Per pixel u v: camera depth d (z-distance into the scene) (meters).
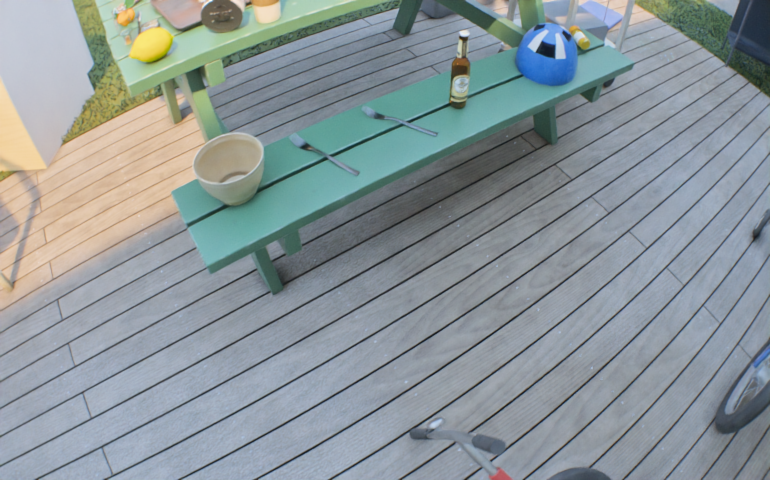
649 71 2.254
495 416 1.239
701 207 1.681
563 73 1.371
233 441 1.195
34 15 1.571
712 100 2.138
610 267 1.520
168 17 1.093
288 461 1.175
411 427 1.227
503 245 1.577
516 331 1.391
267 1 1.022
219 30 1.045
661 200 1.699
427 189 1.723
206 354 1.347
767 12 2.140
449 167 1.788
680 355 1.315
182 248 1.575
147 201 1.705
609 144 1.882
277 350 1.361
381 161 1.194
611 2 2.761
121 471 1.122
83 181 1.780
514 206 1.676
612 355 1.331
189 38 1.048
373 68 2.177
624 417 1.212
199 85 1.127
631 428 1.192
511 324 1.406
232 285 1.490
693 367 1.286
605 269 1.515
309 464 1.165
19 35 1.503
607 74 1.461
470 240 1.590
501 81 1.405
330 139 1.243
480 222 1.634
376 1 1.176
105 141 1.926
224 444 1.188
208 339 1.377
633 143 1.893
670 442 1.151
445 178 1.755
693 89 2.184
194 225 1.079
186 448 1.175
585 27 1.868
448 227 1.622
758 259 1.524
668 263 1.525
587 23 1.893
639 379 1.279
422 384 1.300
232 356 1.346
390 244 1.582
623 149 1.867
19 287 1.467
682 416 1.197
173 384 1.287
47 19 1.669
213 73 1.059
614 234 1.601
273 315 1.428
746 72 2.372
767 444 1.097
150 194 1.726
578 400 1.254
